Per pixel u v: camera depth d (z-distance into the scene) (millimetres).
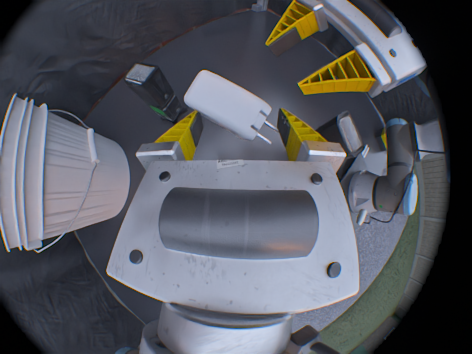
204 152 353
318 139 79
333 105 307
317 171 56
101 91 405
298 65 331
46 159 124
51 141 136
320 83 62
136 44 335
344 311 710
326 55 314
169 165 75
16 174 64
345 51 243
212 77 100
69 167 175
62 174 158
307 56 327
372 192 181
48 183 127
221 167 68
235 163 68
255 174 62
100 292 325
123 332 234
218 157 347
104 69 349
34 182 99
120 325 257
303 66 328
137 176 375
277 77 339
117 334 208
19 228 63
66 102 310
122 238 51
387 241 713
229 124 108
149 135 378
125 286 361
